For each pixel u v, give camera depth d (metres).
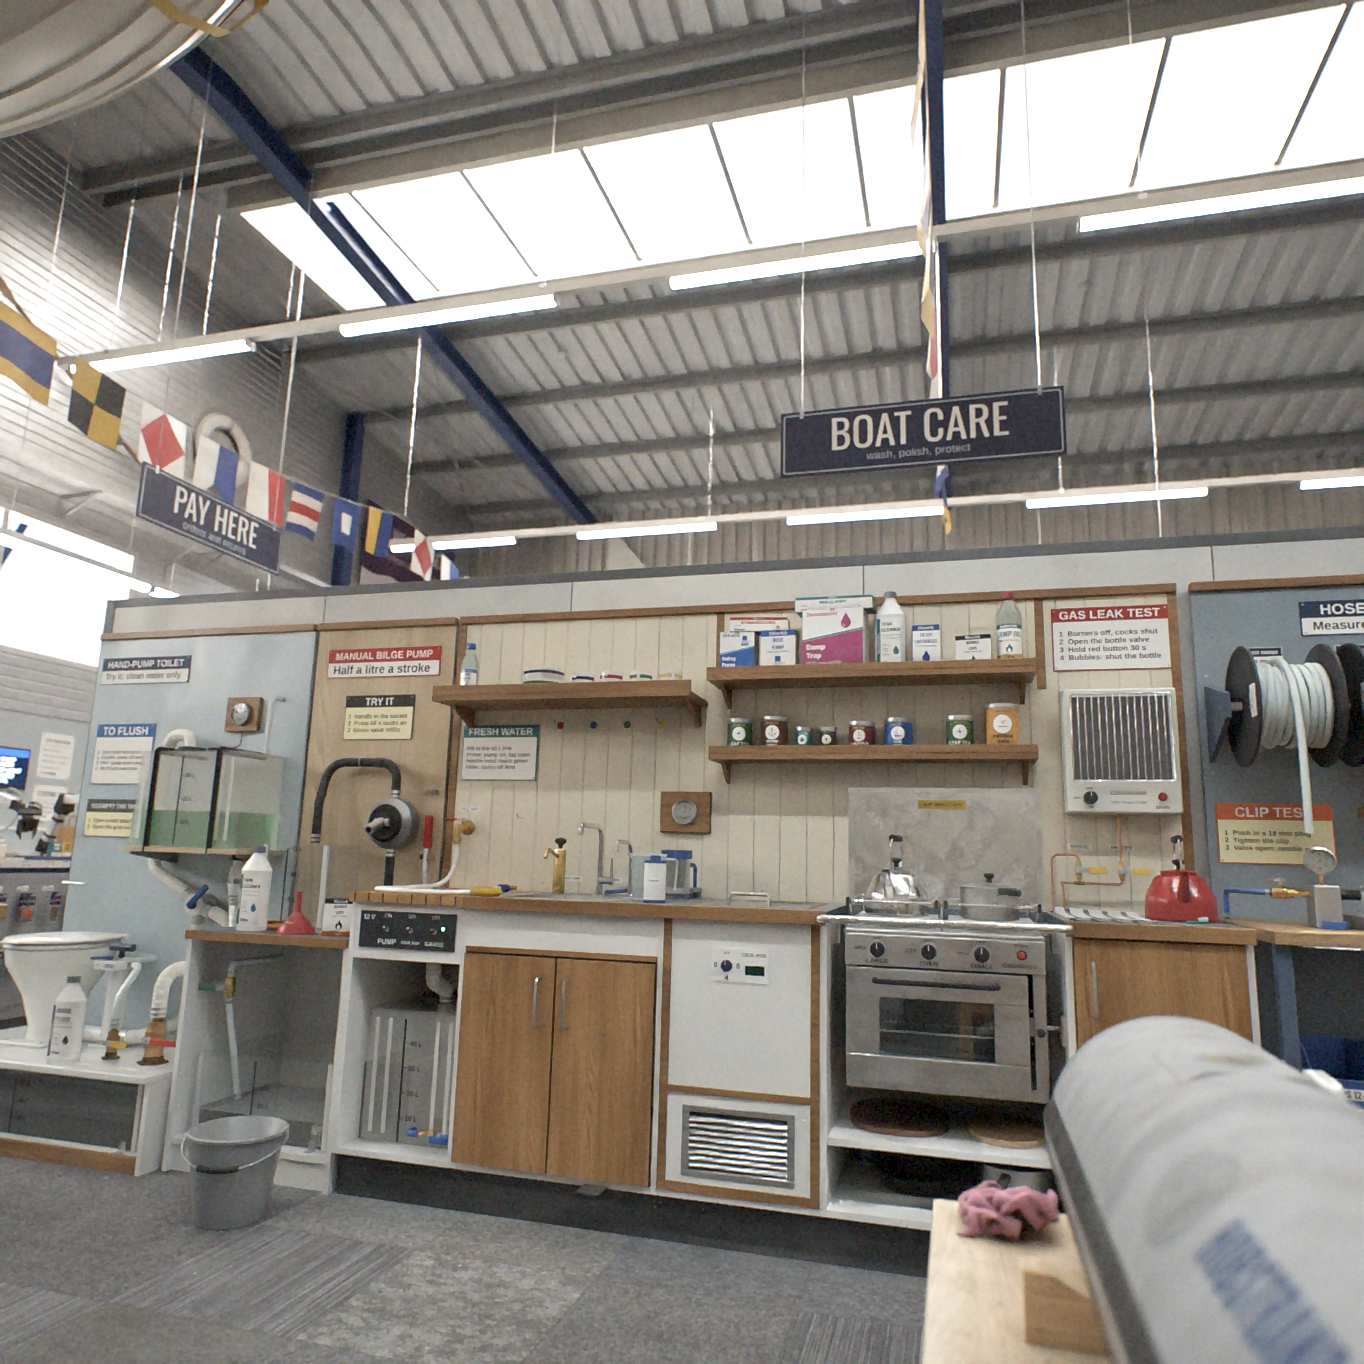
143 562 8.656
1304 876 2.779
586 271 8.838
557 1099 2.690
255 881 3.208
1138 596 3.045
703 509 13.670
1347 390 10.213
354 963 2.975
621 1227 2.646
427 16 6.611
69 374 7.868
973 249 8.456
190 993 3.162
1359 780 2.785
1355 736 2.634
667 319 9.695
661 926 2.718
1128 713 2.896
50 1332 2.027
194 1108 3.113
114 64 2.687
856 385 10.642
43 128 7.704
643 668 3.466
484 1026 2.789
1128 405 10.460
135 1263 2.372
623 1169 2.605
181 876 3.854
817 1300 2.279
